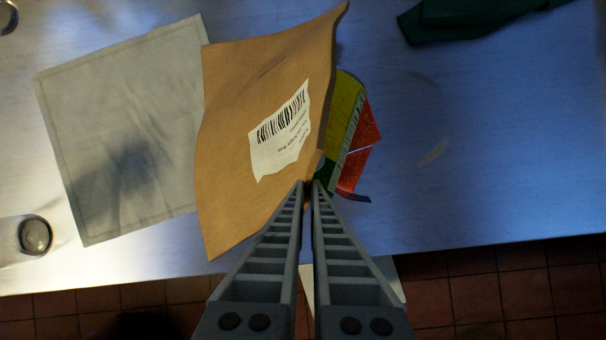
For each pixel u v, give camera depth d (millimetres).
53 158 411
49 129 411
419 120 388
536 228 378
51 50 415
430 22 373
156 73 406
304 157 186
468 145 384
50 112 412
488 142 383
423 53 390
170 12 408
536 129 381
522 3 366
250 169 234
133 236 403
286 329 58
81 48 413
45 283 408
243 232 242
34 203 411
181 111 402
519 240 379
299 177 202
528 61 383
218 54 397
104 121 408
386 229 387
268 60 354
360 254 87
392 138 389
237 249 396
